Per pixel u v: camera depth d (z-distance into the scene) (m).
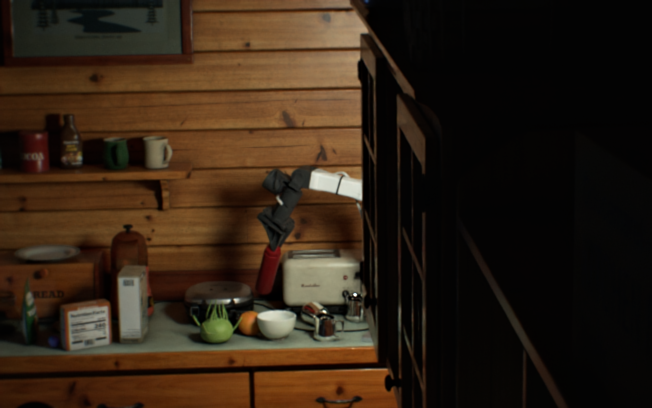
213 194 5.668
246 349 5.151
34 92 5.560
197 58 5.567
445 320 2.495
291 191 5.246
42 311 5.447
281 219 5.289
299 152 5.654
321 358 5.150
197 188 5.660
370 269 3.753
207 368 5.173
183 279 5.705
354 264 5.473
